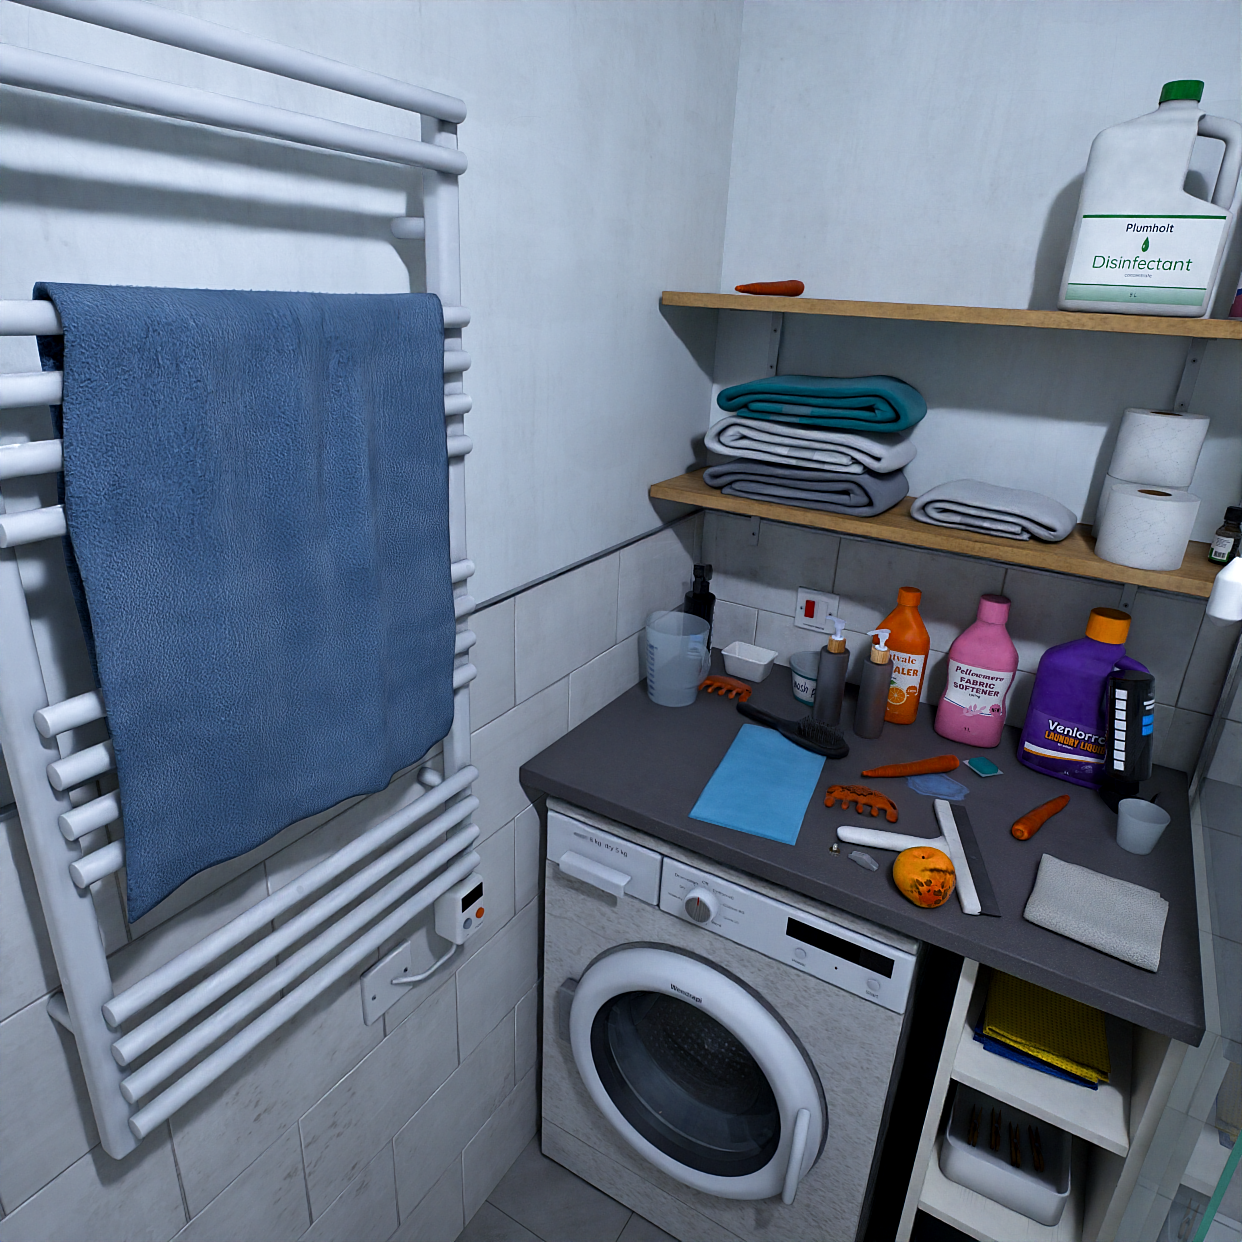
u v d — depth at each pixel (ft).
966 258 4.591
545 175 3.645
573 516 4.444
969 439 4.846
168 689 2.197
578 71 3.680
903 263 4.757
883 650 4.757
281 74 2.160
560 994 4.782
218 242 2.462
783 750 4.716
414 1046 4.196
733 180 5.102
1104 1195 3.716
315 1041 3.549
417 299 2.675
